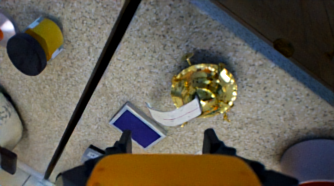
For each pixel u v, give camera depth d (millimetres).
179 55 334
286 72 301
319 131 335
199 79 313
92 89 591
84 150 579
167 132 441
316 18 616
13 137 549
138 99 413
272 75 307
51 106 511
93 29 354
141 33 332
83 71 415
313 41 530
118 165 162
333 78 473
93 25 350
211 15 290
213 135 210
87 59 395
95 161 203
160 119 354
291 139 359
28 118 573
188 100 318
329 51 538
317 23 599
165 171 145
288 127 348
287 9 561
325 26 614
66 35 378
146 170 149
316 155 321
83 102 574
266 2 526
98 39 362
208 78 310
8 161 527
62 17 359
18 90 515
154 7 303
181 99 348
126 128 454
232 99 324
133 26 330
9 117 524
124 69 382
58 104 498
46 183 764
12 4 375
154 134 438
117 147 212
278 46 368
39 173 756
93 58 389
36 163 720
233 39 295
